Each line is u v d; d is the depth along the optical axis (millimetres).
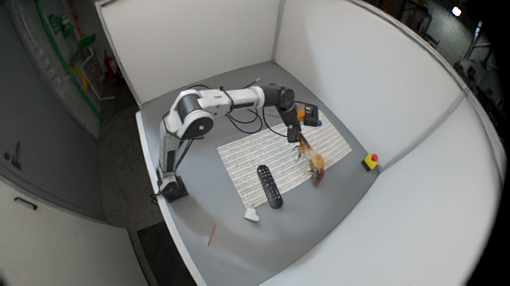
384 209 316
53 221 358
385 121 558
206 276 439
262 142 742
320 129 789
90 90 1628
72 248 388
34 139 538
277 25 897
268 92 400
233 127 791
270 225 549
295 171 664
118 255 706
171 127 343
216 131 777
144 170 1399
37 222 260
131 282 634
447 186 116
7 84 264
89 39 1210
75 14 1134
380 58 459
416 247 104
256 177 651
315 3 590
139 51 643
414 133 421
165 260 976
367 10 387
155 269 921
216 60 931
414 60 314
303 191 619
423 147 338
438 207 113
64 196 706
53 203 563
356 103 687
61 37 894
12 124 332
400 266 105
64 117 970
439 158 196
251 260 477
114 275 546
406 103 423
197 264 463
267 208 586
